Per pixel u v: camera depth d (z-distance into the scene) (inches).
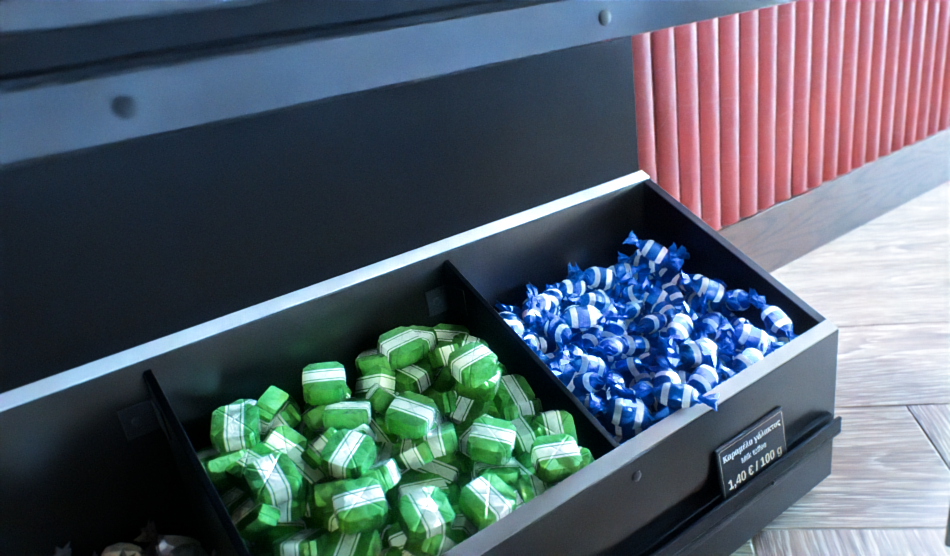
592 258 25.15
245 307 18.70
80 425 16.61
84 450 16.80
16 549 16.44
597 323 23.08
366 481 16.07
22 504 16.29
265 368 18.96
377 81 11.26
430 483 16.98
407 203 20.79
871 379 29.80
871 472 24.70
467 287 20.90
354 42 10.90
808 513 23.31
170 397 17.68
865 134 42.77
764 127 37.00
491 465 17.33
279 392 18.19
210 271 17.95
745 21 34.20
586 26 13.44
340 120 19.01
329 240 19.64
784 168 38.77
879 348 31.93
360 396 19.55
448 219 21.76
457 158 21.43
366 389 19.47
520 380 19.80
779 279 39.76
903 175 47.01
